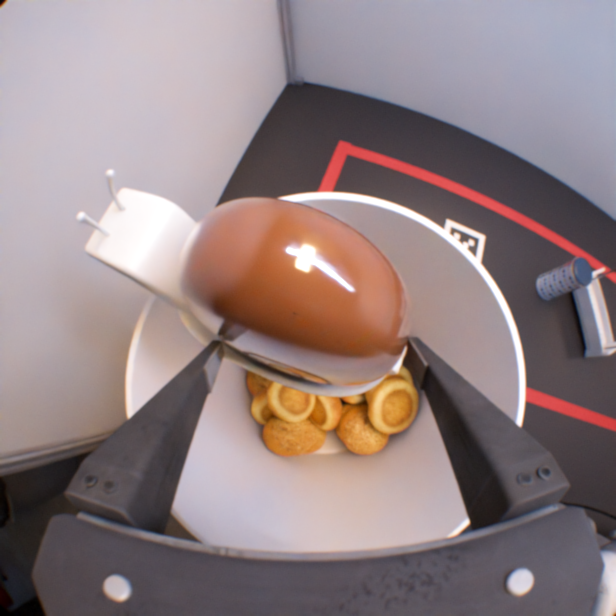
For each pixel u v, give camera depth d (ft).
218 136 1.688
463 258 0.738
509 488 0.182
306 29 1.661
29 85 0.460
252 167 2.080
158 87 1.020
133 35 0.717
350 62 1.885
